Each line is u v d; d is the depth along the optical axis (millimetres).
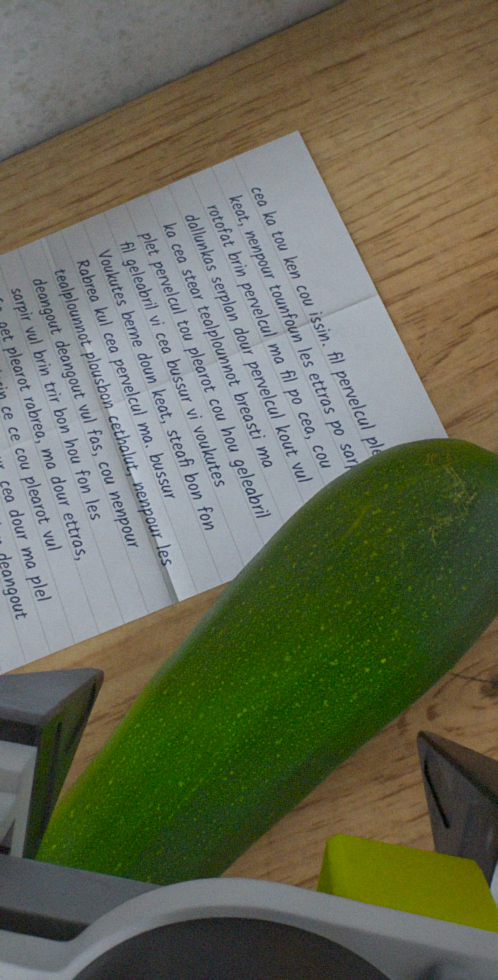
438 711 195
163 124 242
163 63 241
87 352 227
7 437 224
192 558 210
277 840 192
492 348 214
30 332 231
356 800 192
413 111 233
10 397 227
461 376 213
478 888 100
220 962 82
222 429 217
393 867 101
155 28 228
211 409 219
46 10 207
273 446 214
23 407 226
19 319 232
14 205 242
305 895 91
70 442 222
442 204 225
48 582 213
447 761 157
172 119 242
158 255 232
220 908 88
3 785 118
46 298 233
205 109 241
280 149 235
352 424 213
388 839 189
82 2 210
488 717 193
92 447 220
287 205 230
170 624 207
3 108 231
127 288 230
